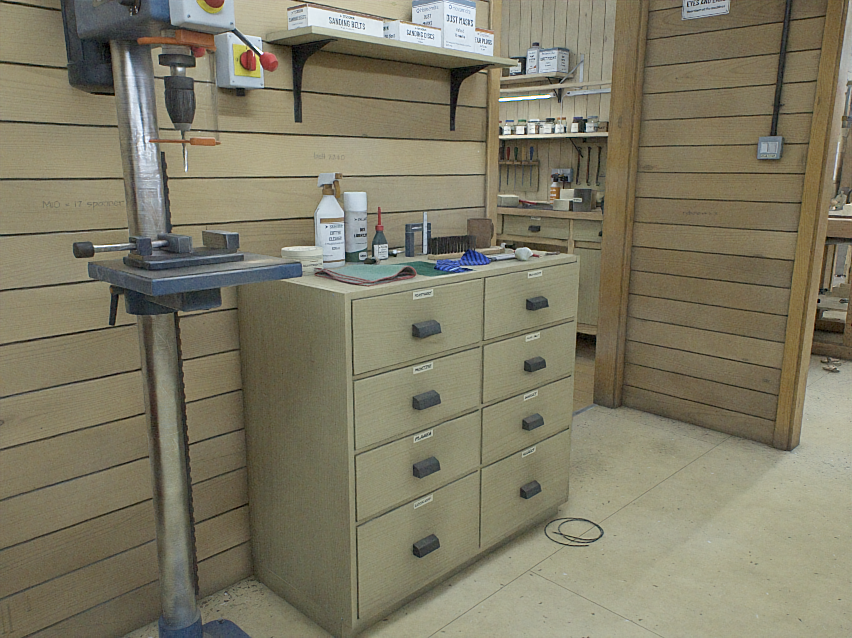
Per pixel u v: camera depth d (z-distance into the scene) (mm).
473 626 1844
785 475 2749
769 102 2826
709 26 2942
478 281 1870
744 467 2816
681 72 3050
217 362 1872
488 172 2513
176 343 1500
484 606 1926
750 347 3025
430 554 1904
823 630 1849
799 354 2889
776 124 2803
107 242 1623
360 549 1709
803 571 2109
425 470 1799
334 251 1918
